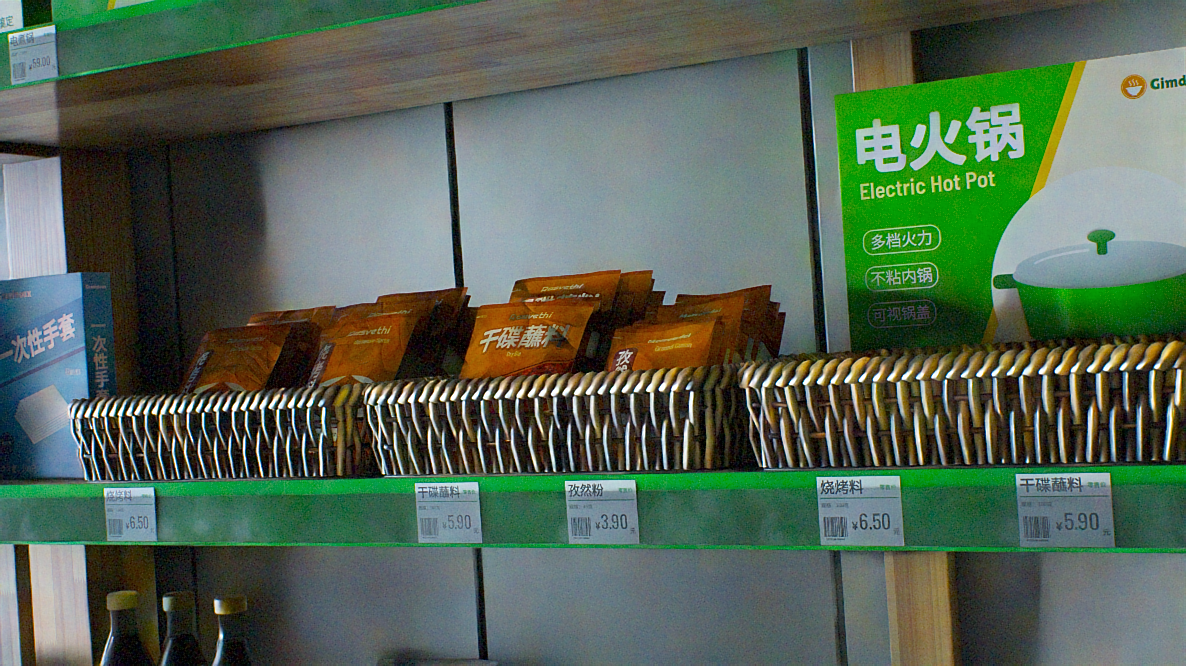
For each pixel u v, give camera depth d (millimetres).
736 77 1521
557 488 1101
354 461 1293
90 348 1408
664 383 1069
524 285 1342
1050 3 1311
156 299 1883
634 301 1340
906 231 1257
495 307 1294
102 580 1804
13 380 1450
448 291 1453
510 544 1115
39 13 1370
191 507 1262
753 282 1518
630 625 1592
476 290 1668
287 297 1789
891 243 1263
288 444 1231
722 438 1074
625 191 1581
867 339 1275
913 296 1256
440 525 1147
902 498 984
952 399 980
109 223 1847
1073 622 1384
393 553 1729
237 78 1414
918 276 1254
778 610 1515
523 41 1326
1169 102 1161
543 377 1118
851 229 1279
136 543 1285
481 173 1661
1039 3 1308
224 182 1828
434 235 1692
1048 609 1394
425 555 1709
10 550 1732
